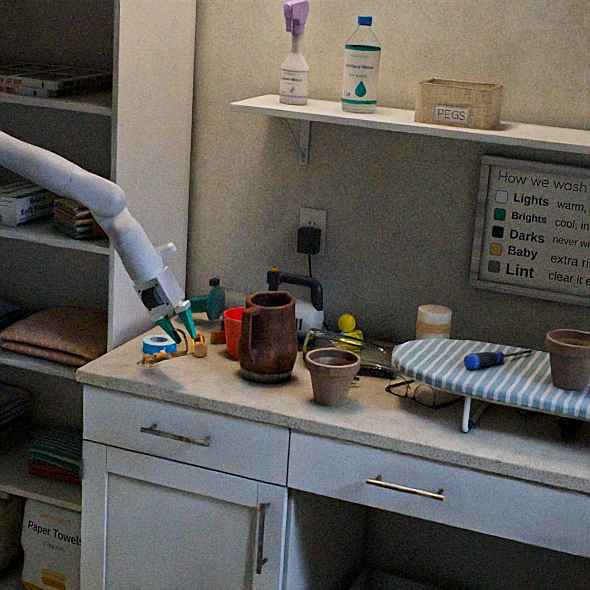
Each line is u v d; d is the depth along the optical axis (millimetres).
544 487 2358
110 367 2735
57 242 2905
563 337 2492
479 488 2411
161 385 2647
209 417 2614
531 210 2819
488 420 2567
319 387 2570
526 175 2805
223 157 3101
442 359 2575
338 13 2899
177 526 2719
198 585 2734
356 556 3117
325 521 2837
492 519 2415
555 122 2762
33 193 3032
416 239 2953
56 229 2988
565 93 2739
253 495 2616
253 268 3140
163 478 2695
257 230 3111
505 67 2777
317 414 2542
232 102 3057
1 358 3048
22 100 2852
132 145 2843
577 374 2418
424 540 3108
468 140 2849
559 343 2403
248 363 2684
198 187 3148
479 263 2887
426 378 2489
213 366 2781
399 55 2866
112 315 2890
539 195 2804
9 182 3346
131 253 2544
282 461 2569
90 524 2802
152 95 2892
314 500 2739
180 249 3154
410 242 2961
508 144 2592
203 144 3115
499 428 2528
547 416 2609
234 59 3028
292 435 2546
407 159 2916
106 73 3064
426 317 2790
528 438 2486
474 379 2469
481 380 2466
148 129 2900
